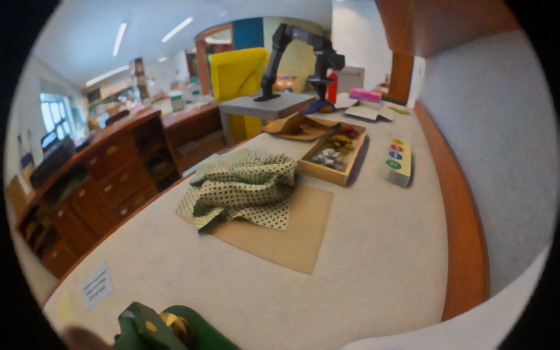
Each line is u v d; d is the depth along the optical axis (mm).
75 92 2631
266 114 794
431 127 463
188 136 1589
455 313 74
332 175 327
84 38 864
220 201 267
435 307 111
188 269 191
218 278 186
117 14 1029
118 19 1204
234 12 3318
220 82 1771
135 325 51
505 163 87
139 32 2389
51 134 376
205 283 178
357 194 306
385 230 234
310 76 677
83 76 2618
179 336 90
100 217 793
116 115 1105
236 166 356
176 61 8321
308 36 581
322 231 244
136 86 2067
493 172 117
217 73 1694
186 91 4360
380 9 216
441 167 317
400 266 179
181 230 246
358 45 3002
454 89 288
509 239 50
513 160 69
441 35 211
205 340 104
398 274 170
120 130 836
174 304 145
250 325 137
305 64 5661
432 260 171
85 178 692
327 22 4716
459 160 247
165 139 1247
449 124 329
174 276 179
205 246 225
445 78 356
